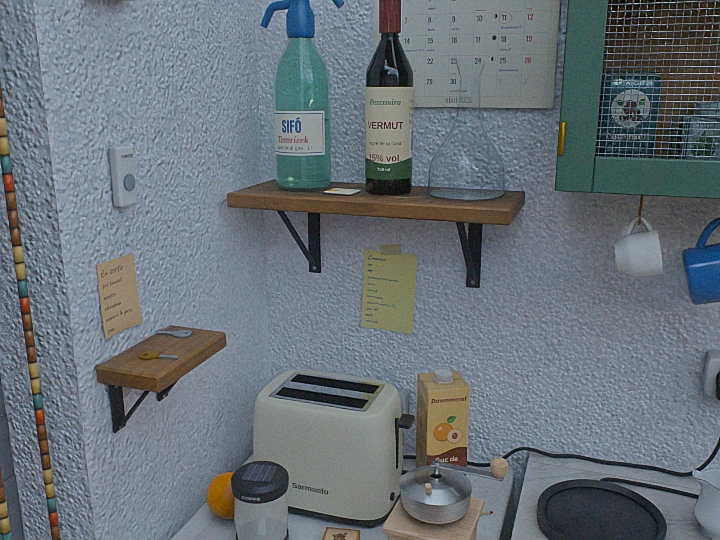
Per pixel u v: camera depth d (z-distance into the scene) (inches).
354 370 52.83
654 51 40.52
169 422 42.55
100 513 37.09
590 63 33.16
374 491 42.30
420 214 40.60
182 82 40.83
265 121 50.18
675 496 43.53
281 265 52.67
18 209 33.19
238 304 49.64
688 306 43.77
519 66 43.23
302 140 43.88
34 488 37.67
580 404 47.63
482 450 50.94
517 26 42.72
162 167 39.69
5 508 32.27
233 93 46.49
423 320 49.94
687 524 40.79
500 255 46.92
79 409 35.11
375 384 45.56
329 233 50.69
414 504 36.42
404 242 48.96
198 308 44.57
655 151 39.82
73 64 32.48
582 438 48.18
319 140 44.27
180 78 40.59
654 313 44.52
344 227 50.21
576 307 46.10
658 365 45.26
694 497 43.27
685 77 40.32
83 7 32.76
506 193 44.20
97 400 36.05
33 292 34.19
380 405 42.72
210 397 46.99
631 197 43.26
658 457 46.77
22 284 32.17
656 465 46.98
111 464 37.64
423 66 45.17
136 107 37.06
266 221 52.20
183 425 44.09
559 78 42.91
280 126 44.17
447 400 44.61
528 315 47.34
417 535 36.29
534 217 45.56
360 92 47.33
